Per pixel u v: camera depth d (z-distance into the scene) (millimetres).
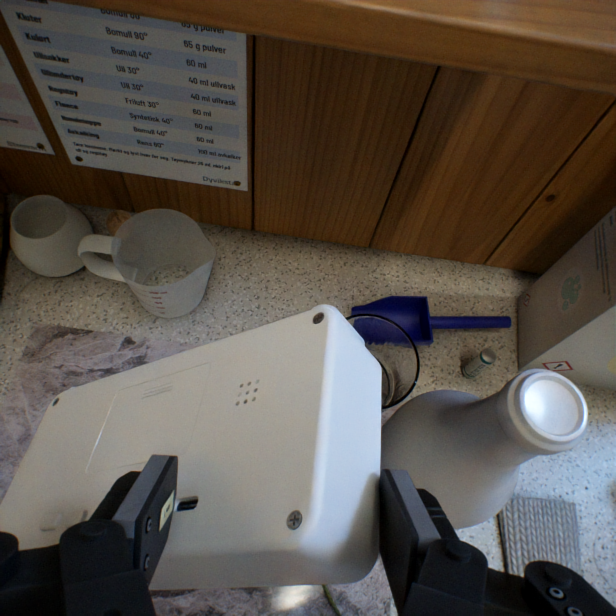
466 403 271
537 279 574
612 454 495
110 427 190
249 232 562
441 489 273
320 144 434
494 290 562
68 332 490
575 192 452
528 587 101
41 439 213
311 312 166
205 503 141
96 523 104
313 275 547
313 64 364
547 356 482
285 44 353
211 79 384
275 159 457
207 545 132
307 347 157
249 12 174
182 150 458
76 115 433
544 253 540
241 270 540
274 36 182
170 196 523
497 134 403
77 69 390
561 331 453
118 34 359
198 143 447
